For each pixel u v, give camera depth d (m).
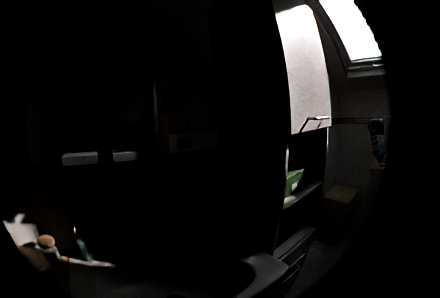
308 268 0.996
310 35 0.630
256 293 0.339
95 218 0.604
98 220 0.608
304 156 0.843
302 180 0.713
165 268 0.571
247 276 0.467
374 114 1.148
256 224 0.646
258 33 0.594
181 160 0.760
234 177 0.778
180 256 0.602
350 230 1.215
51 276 0.329
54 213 0.529
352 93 1.407
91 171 0.607
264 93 0.611
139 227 0.680
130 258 0.558
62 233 0.535
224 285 0.509
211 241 0.676
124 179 0.660
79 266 0.448
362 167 1.281
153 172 0.709
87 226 0.587
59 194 0.546
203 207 0.809
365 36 0.846
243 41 0.671
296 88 0.539
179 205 0.757
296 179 0.681
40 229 0.489
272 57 0.558
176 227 0.752
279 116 0.559
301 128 0.552
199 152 0.795
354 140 1.409
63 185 0.556
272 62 0.561
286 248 0.639
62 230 0.536
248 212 0.693
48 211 0.518
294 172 0.682
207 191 0.816
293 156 0.910
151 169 0.706
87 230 0.585
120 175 0.654
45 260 0.408
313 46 0.634
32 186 0.496
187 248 0.637
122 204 0.654
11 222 0.421
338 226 1.134
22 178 0.477
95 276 0.418
